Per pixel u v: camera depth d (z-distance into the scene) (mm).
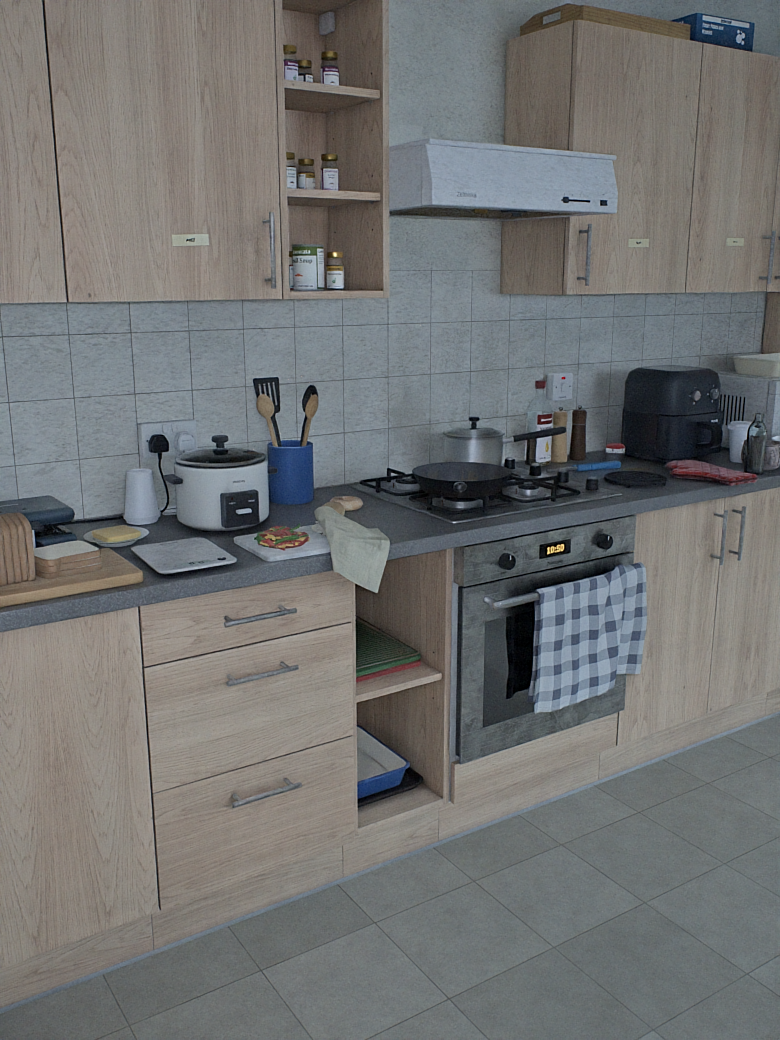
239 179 2163
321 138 2550
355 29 2373
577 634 2531
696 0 3203
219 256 2175
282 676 2170
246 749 2157
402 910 2362
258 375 2613
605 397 3342
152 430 2448
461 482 2273
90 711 1938
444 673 2462
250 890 2323
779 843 2639
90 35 1935
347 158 2483
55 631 1865
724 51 2898
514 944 2242
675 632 2902
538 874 2504
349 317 2729
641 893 2426
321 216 2596
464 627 2405
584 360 3253
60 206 1975
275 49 2151
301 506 2569
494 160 2331
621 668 2694
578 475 2963
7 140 1892
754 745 3189
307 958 2197
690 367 3186
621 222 2814
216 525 2268
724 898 2406
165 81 2032
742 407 3283
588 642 2569
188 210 2115
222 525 2262
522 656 2537
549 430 2825
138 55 1992
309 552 2116
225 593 2049
